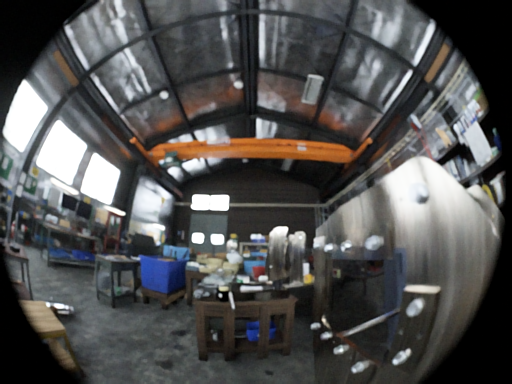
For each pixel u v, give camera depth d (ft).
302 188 42.438
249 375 2.040
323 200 40.159
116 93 13.416
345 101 17.841
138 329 3.106
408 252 0.448
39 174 5.013
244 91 22.294
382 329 2.689
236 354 3.001
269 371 2.185
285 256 6.871
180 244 37.400
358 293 7.300
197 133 28.231
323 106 19.724
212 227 39.588
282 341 3.132
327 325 0.993
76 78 5.772
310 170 38.464
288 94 20.900
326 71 14.830
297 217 39.709
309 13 7.954
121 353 1.555
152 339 2.855
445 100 4.117
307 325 4.731
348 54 11.074
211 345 2.835
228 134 31.351
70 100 6.943
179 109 20.744
